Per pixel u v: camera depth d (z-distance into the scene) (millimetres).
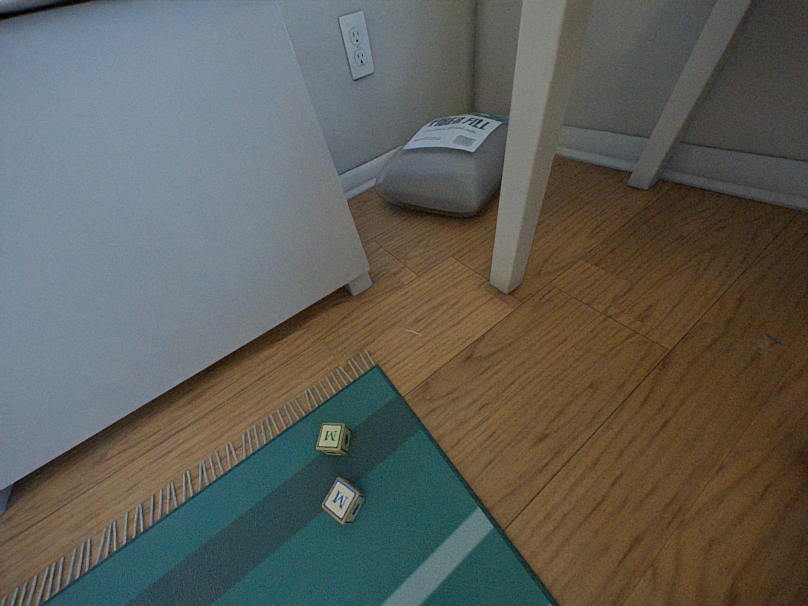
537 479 311
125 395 396
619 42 584
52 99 221
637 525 273
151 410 472
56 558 349
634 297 442
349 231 456
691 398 335
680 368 360
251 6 254
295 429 397
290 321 551
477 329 457
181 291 359
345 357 470
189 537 333
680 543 259
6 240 249
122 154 260
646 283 455
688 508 274
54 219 259
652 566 253
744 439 301
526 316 456
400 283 565
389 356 454
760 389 328
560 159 777
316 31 609
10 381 310
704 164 572
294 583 288
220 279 379
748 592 234
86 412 378
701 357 364
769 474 279
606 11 575
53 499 401
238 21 254
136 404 413
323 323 531
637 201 595
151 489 384
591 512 285
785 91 457
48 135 230
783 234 468
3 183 231
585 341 408
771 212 505
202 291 375
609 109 659
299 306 486
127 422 465
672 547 259
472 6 768
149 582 311
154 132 264
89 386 361
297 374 465
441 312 495
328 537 308
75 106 229
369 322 511
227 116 288
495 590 258
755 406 318
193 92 264
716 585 240
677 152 596
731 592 236
